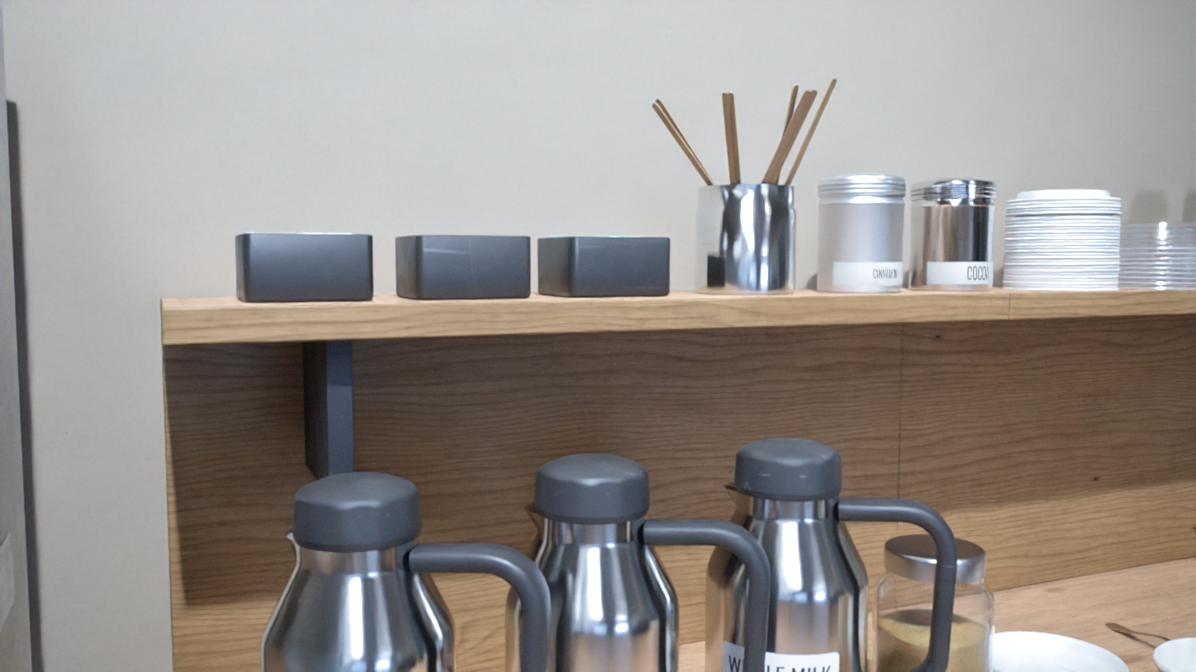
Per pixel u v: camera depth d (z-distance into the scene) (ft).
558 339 2.598
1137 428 3.469
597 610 1.747
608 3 2.676
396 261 2.287
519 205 2.620
